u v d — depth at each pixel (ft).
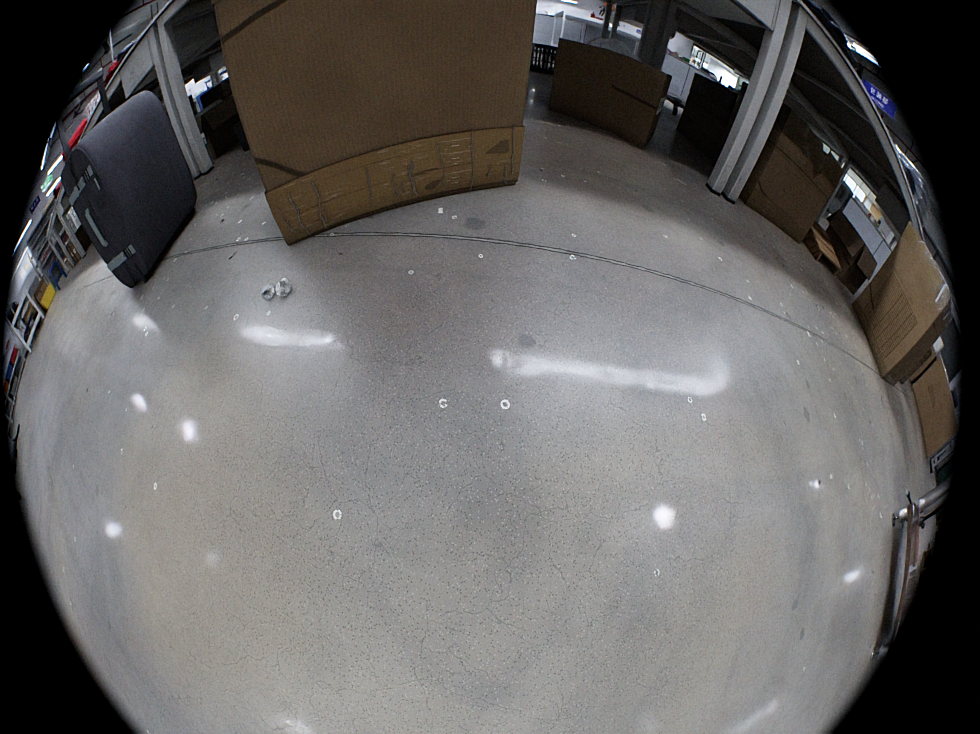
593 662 0.628
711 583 0.720
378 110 1.115
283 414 0.979
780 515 0.810
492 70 1.133
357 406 1.021
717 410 1.081
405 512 0.858
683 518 0.857
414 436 0.983
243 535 0.734
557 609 0.727
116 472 0.652
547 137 2.460
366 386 1.062
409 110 1.183
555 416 1.045
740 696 0.401
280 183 1.154
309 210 1.361
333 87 0.910
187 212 1.716
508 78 1.195
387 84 1.022
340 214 1.487
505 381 1.103
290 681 0.504
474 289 1.321
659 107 2.435
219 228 1.651
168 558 0.581
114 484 0.614
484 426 1.015
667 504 0.887
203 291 1.296
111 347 1.032
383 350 1.141
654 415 1.061
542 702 0.563
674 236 1.743
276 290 1.231
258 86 0.697
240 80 0.615
